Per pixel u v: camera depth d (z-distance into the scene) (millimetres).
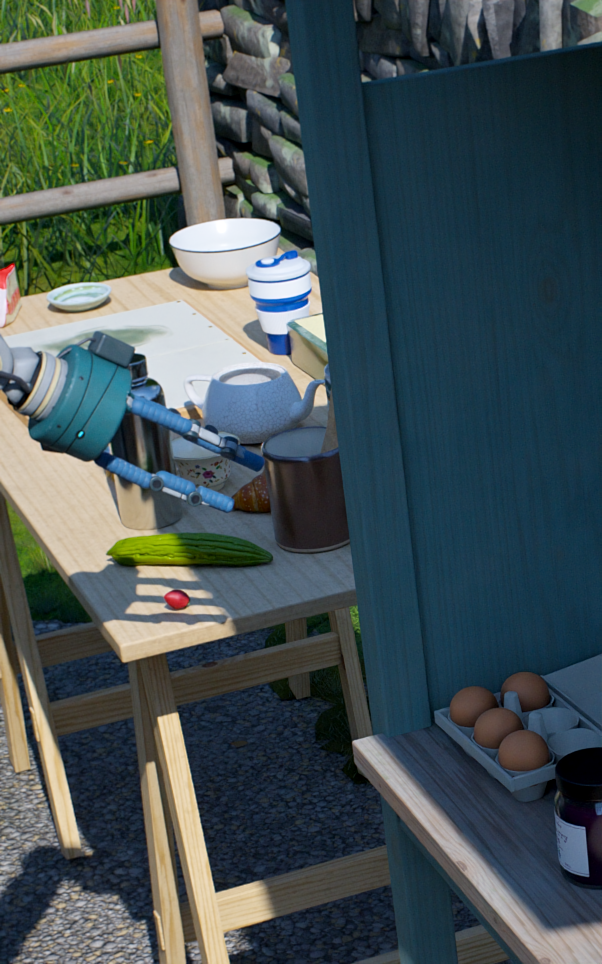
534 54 2194
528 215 2237
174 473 3072
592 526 2377
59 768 3869
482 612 2360
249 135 6147
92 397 2426
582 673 2369
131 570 2966
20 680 4507
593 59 2211
